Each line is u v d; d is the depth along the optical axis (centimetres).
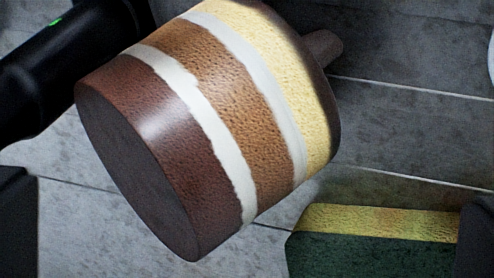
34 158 48.9
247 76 32.2
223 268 47.3
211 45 32.7
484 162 37.9
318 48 37.2
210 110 31.6
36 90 33.8
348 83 38.6
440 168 39.0
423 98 37.5
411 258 38.0
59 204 50.0
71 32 36.5
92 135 36.9
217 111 31.7
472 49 35.6
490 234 11.9
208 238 32.7
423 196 39.9
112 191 47.7
